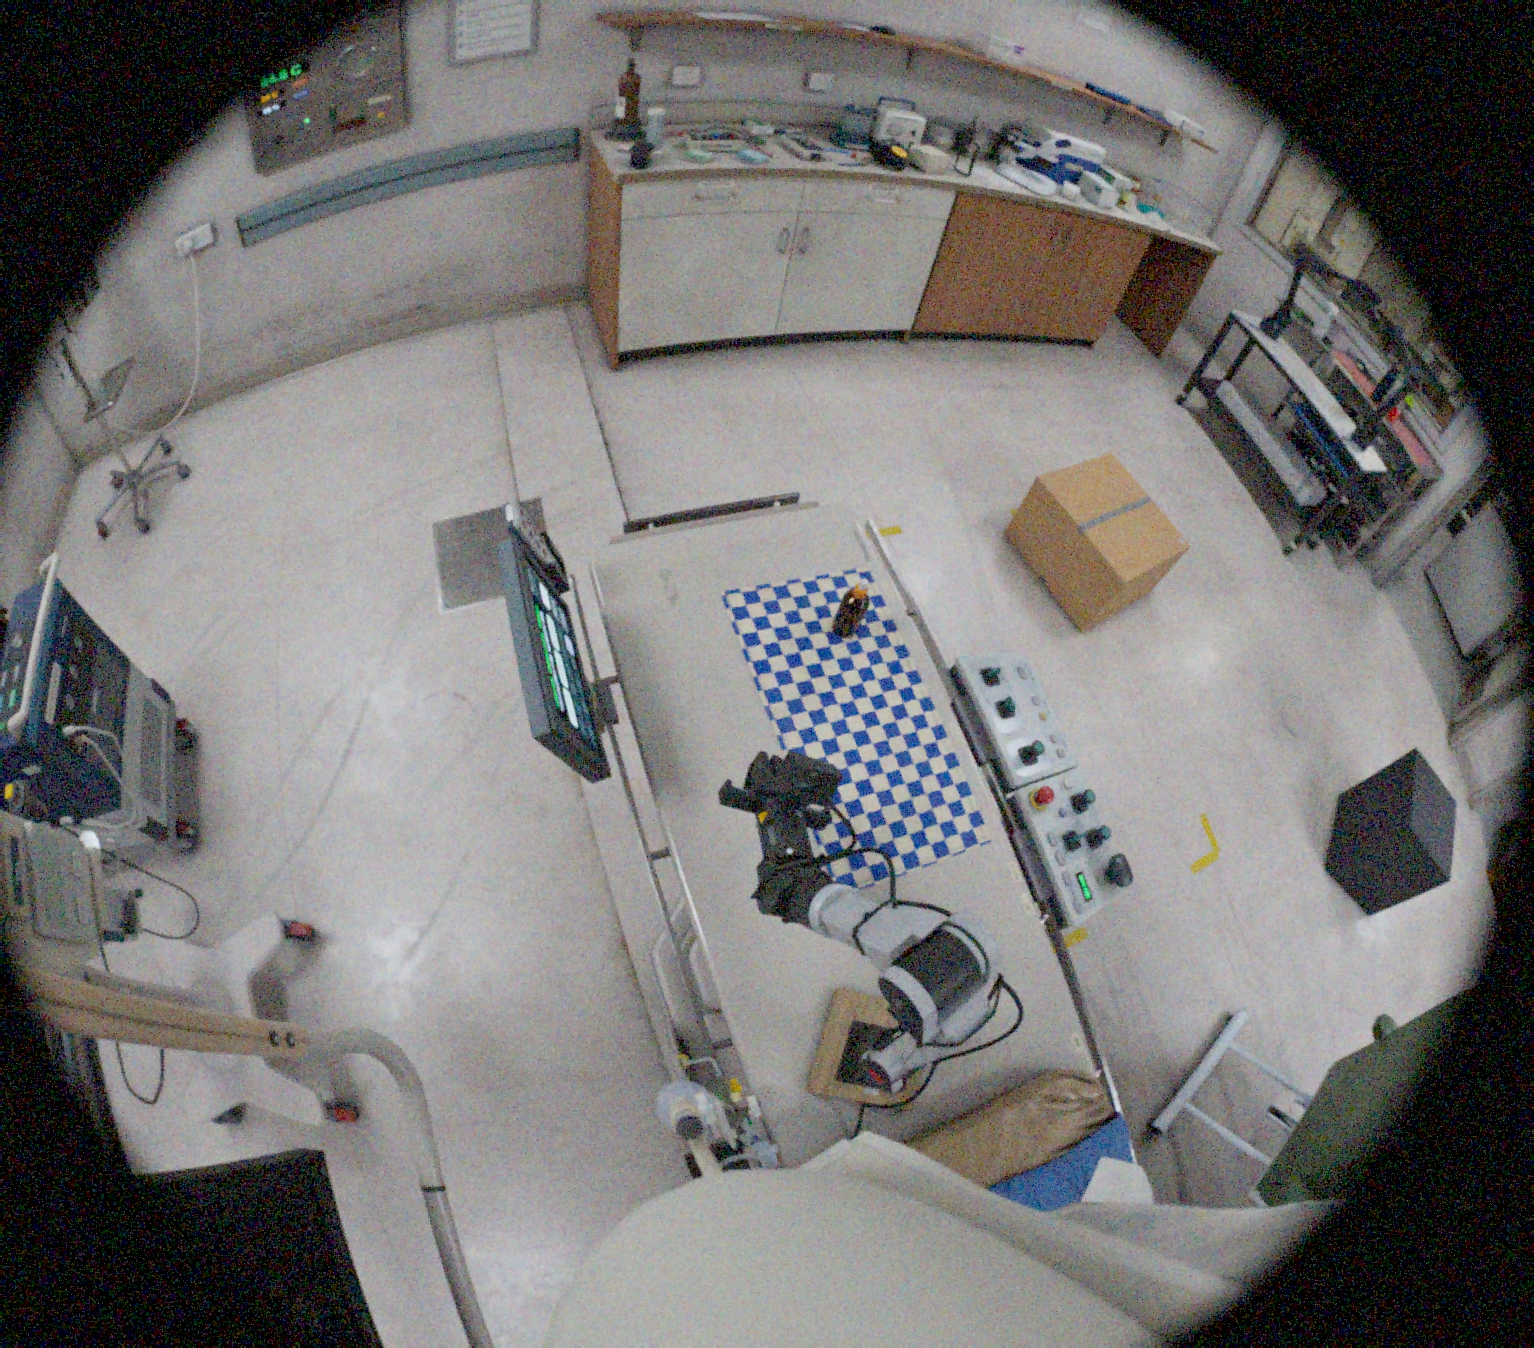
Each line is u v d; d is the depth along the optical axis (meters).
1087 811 1.104
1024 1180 0.747
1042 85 2.102
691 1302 0.084
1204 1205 1.404
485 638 2.007
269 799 1.695
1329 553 2.836
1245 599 2.518
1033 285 2.687
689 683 1.120
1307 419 2.769
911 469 2.519
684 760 1.063
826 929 0.701
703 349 2.694
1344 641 2.547
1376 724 2.353
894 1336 0.062
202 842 1.597
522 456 2.338
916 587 2.270
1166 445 2.910
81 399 1.851
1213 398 2.894
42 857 0.504
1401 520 2.522
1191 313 3.557
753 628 1.177
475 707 1.908
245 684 1.834
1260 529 2.770
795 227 2.194
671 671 1.125
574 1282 0.122
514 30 1.487
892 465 2.515
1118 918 1.840
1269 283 2.827
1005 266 2.556
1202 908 1.876
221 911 1.524
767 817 0.860
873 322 2.725
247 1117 1.274
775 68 1.944
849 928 0.646
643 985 1.640
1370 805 1.871
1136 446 2.849
